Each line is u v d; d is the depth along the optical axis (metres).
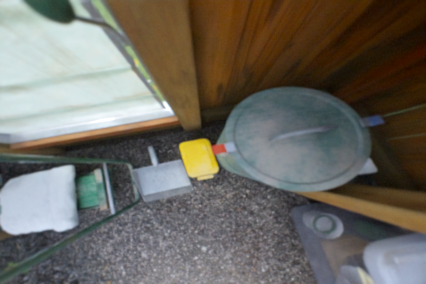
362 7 0.244
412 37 0.345
